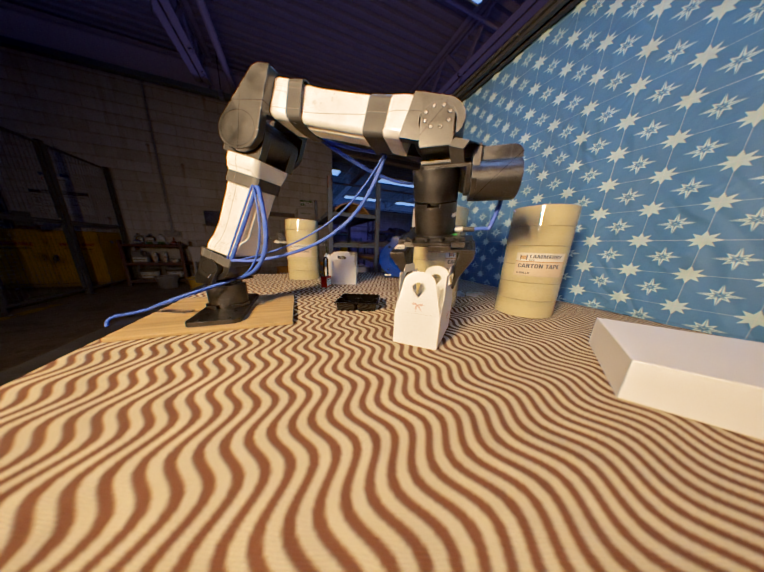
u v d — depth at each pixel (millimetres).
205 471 129
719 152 368
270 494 119
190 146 3687
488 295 649
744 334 357
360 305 445
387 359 264
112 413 170
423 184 260
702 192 385
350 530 105
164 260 3780
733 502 122
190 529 103
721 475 137
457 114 227
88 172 3326
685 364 191
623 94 470
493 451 148
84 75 3074
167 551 96
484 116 809
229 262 345
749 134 342
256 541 100
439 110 225
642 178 454
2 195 3075
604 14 491
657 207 438
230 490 120
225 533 102
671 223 421
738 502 122
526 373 243
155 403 182
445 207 273
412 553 98
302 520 108
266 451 143
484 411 184
